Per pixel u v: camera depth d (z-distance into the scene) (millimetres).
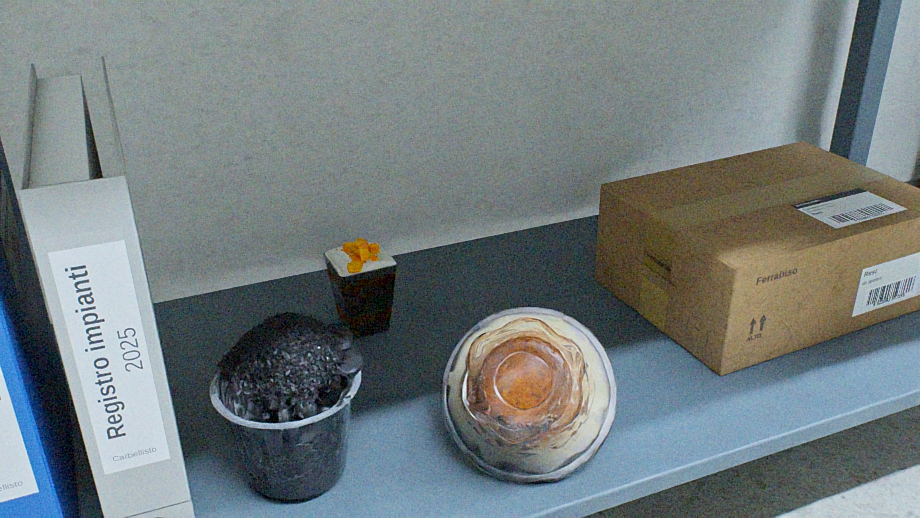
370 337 920
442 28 1031
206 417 804
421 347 903
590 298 987
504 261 1068
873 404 813
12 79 874
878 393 827
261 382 669
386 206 1103
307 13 961
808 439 793
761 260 808
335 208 1076
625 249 952
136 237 509
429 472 736
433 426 790
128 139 944
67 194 483
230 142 989
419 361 881
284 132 1009
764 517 933
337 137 1037
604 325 937
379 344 909
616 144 1203
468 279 1029
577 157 1186
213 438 778
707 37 1186
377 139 1059
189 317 959
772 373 857
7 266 580
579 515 712
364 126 1045
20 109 889
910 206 909
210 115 967
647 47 1155
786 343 875
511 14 1058
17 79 876
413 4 1004
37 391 595
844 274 870
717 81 1225
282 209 1049
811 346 898
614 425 788
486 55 1068
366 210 1094
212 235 1028
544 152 1162
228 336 925
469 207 1152
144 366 546
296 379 660
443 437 776
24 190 474
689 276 861
